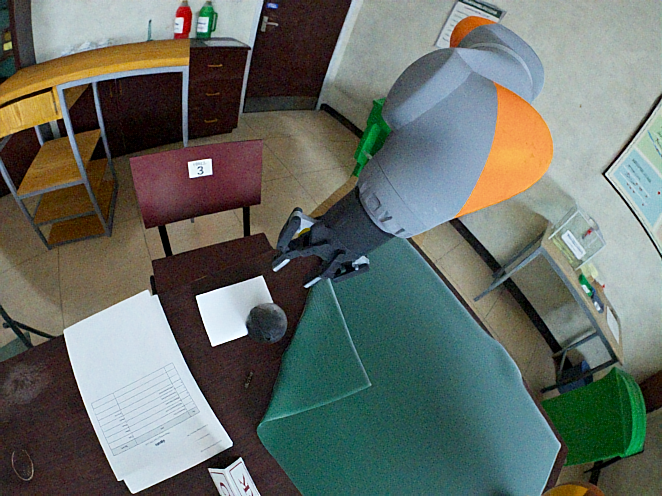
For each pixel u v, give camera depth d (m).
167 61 0.709
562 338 1.659
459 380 0.540
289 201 1.842
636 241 0.993
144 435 0.291
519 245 1.846
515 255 1.901
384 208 0.245
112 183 1.377
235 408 0.387
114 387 0.316
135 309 0.410
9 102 0.456
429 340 0.588
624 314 1.141
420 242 1.059
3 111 0.391
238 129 2.266
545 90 1.225
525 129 0.158
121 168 1.558
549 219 1.568
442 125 0.178
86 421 0.267
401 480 0.370
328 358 0.494
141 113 1.445
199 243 1.413
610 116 0.906
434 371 0.539
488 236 2.066
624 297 1.133
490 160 0.175
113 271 1.127
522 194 1.696
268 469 0.337
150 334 0.396
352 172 2.148
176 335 0.429
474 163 0.181
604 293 1.273
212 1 1.341
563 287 1.590
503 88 0.162
